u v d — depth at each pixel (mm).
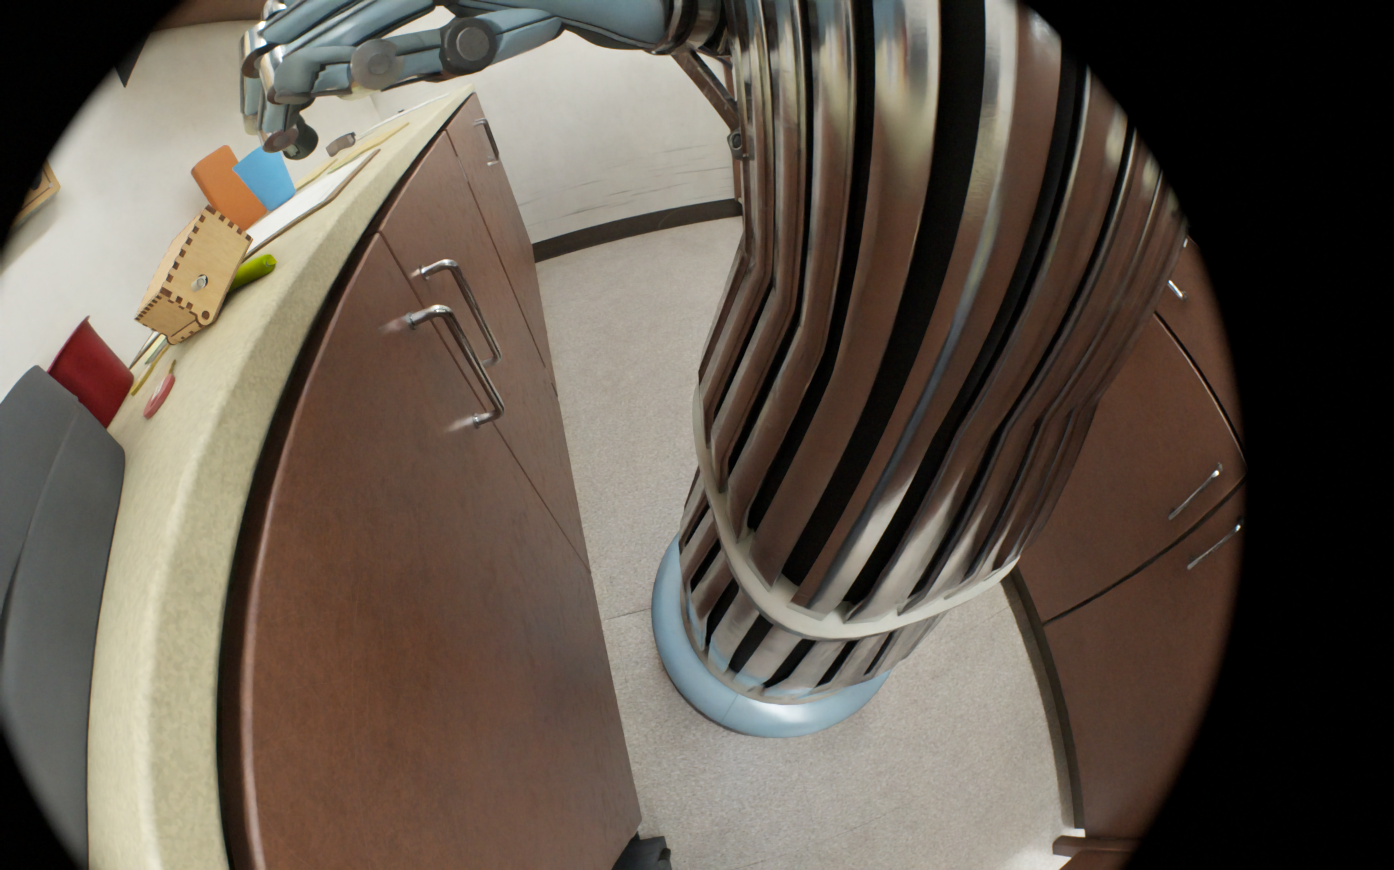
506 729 280
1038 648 639
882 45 52
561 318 1551
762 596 281
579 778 396
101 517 92
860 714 722
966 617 747
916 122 63
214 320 174
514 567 418
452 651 246
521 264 1145
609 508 1099
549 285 1697
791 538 224
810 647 342
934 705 678
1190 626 169
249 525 133
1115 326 73
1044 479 151
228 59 309
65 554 67
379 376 244
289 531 142
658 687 855
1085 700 417
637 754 790
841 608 262
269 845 74
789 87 101
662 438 1175
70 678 54
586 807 381
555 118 1276
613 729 646
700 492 432
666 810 716
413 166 397
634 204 1663
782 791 684
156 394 142
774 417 216
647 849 606
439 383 344
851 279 155
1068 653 493
